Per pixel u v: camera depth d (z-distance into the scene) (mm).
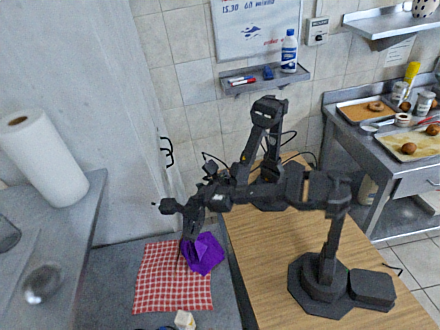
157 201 974
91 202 665
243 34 1333
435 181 1277
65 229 608
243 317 1616
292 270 860
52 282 480
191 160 1825
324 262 689
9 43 579
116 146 795
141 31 1263
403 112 1494
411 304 746
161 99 1503
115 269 989
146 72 1244
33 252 570
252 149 871
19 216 663
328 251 669
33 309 473
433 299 1545
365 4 1337
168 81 1442
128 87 812
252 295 826
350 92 1637
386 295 724
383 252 1801
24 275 529
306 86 1591
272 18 1304
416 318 719
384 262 846
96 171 761
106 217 988
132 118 782
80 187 673
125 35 927
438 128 1268
